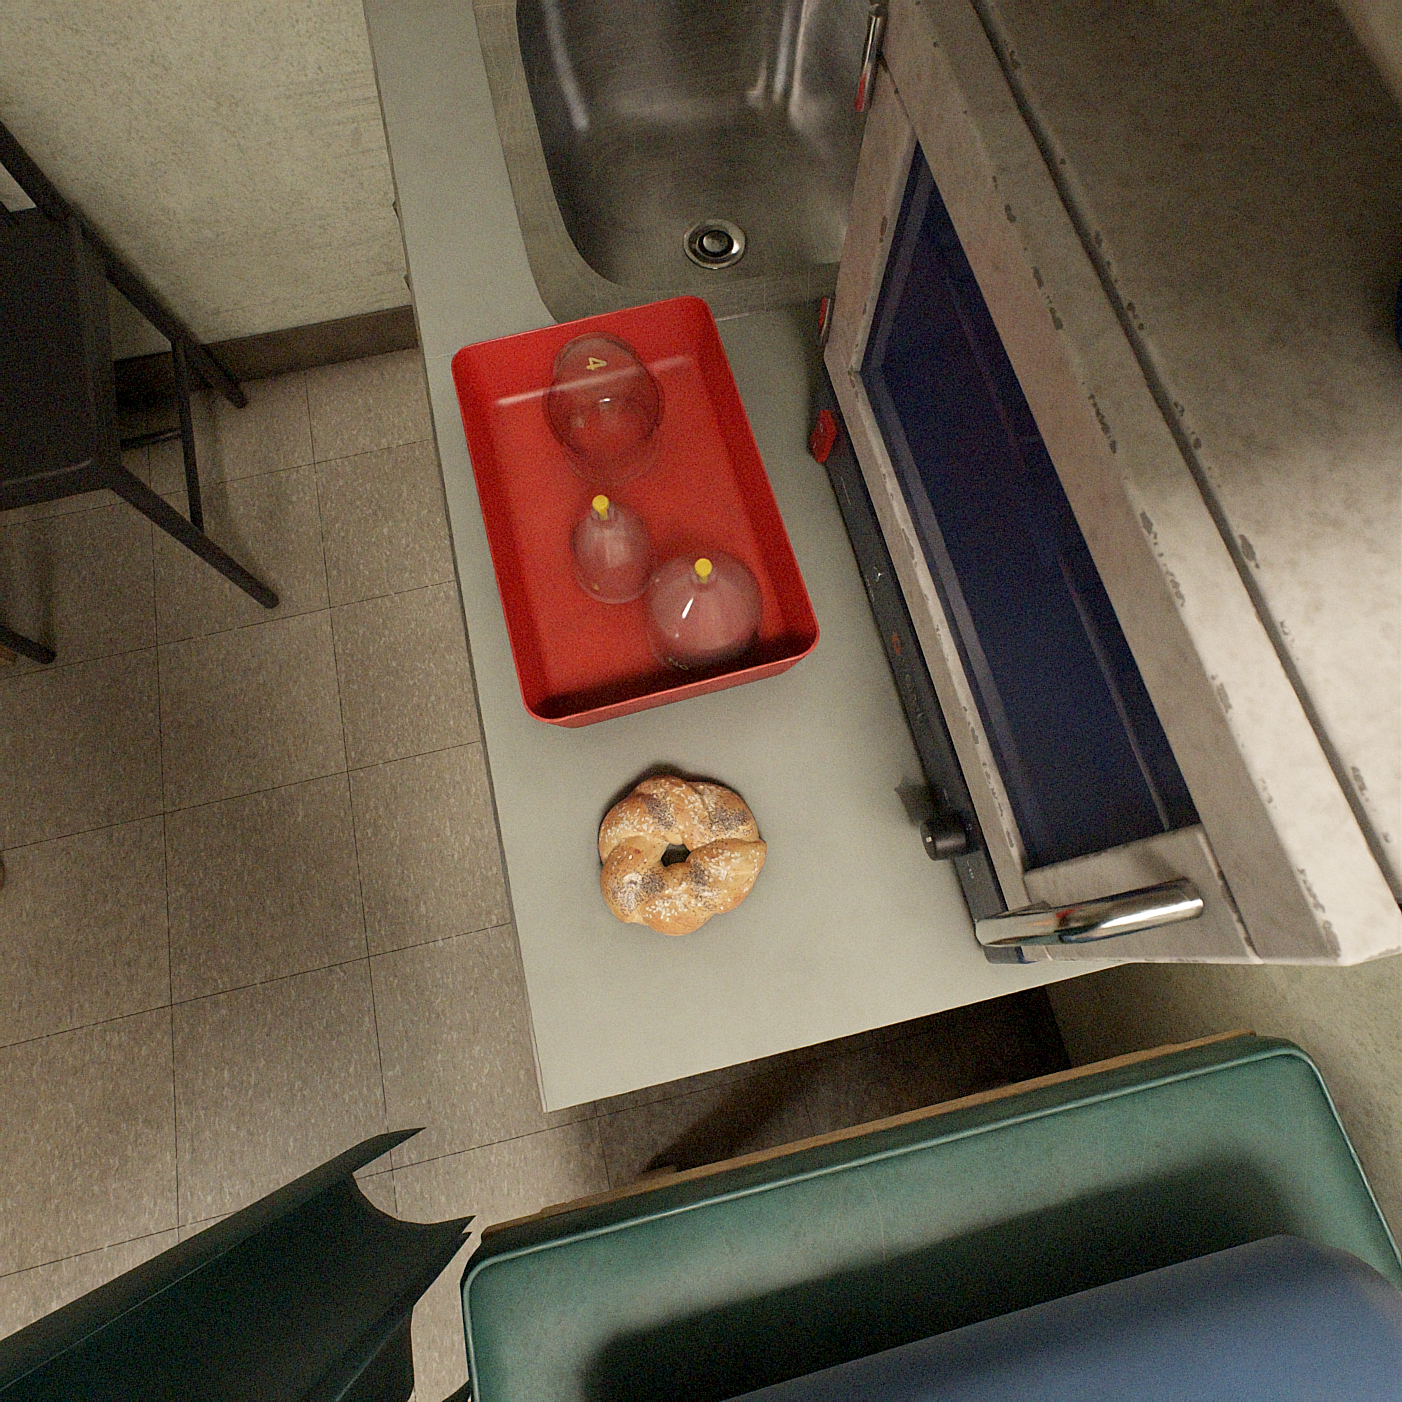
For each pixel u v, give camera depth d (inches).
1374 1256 22.77
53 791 53.87
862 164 14.38
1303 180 10.21
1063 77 10.76
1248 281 9.77
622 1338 22.21
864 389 17.66
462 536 21.20
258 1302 23.24
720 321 23.11
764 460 21.78
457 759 54.27
